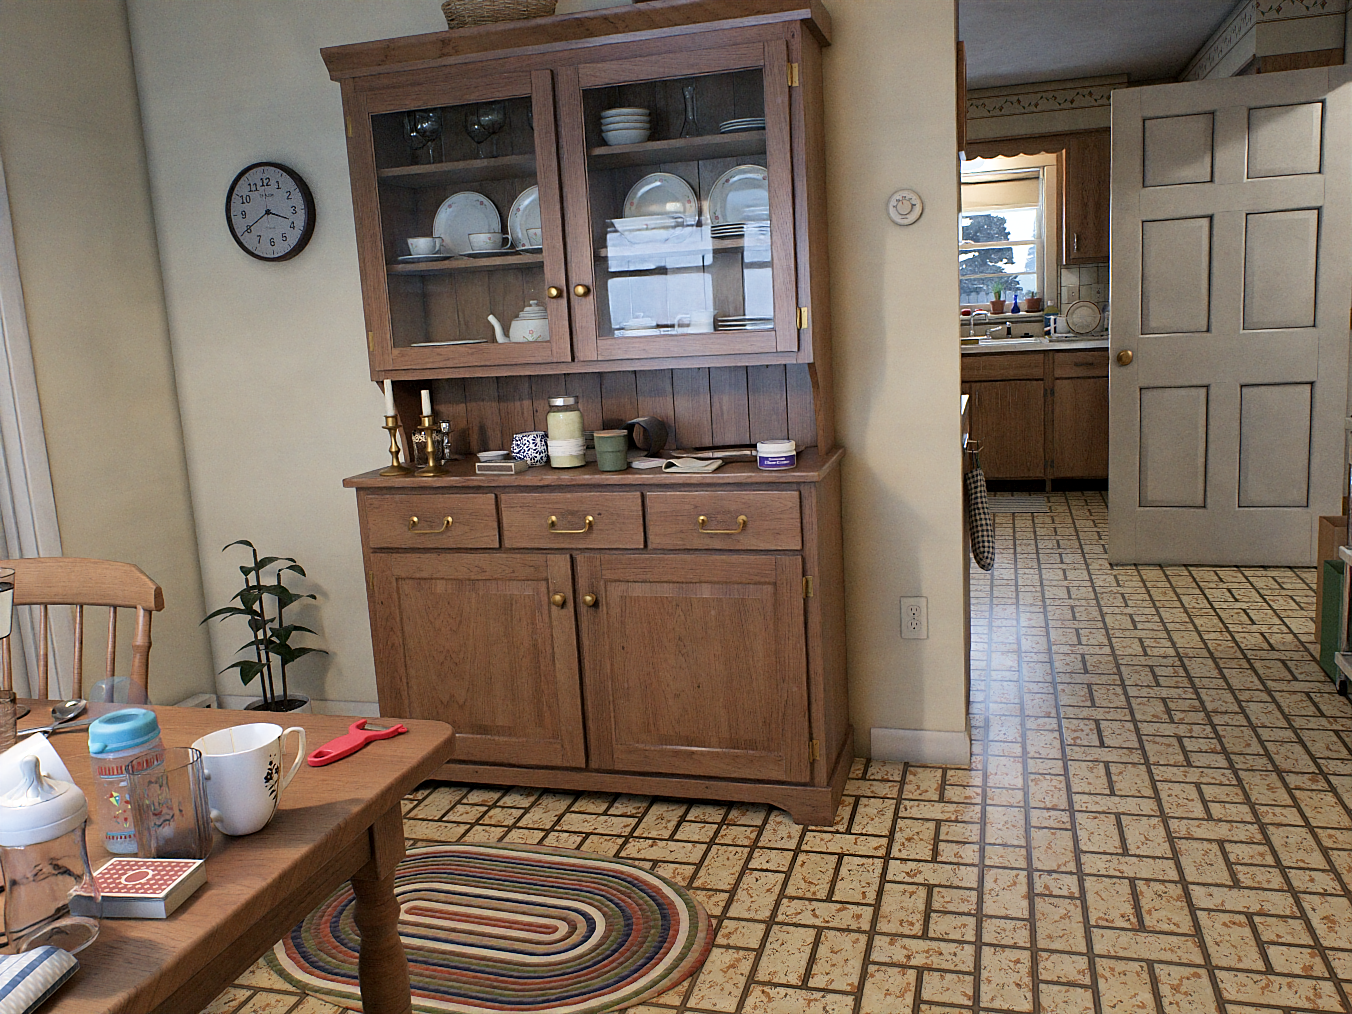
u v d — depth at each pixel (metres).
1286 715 3.148
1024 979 2.014
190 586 3.483
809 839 2.585
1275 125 4.442
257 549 3.455
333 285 3.220
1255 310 4.580
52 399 2.983
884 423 2.851
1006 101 6.666
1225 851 2.422
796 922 2.242
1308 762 2.838
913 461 2.847
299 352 3.290
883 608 2.937
